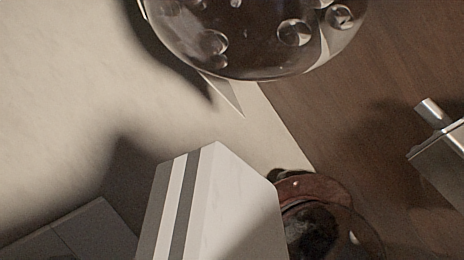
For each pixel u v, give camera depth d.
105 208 0.504
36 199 0.496
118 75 0.495
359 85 0.398
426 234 0.469
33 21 0.470
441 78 0.328
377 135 0.424
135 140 0.509
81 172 0.502
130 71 0.497
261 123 0.537
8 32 0.466
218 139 0.529
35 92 0.480
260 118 0.536
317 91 0.449
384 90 0.379
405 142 0.402
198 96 0.517
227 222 0.145
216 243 0.138
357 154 0.468
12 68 0.472
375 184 0.479
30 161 0.489
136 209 0.521
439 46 0.312
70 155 0.497
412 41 0.326
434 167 0.317
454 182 0.311
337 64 0.402
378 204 0.500
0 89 0.472
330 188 0.520
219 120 0.526
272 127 0.541
